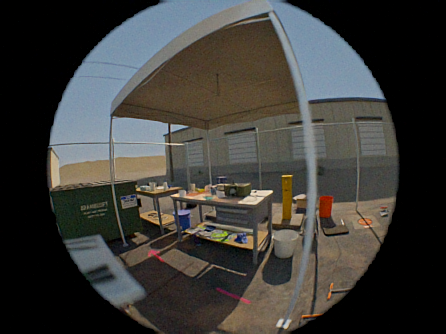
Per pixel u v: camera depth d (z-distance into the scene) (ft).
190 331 1.944
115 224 6.468
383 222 4.403
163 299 3.117
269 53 4.265
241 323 2.268
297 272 4.000
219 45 4.075
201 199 6.033
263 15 2.367
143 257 5.449
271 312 2.504
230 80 7.550
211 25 2.397
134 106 7.310
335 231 5.840
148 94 6.891
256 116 10.338
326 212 7.962
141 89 6.247
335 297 2.093
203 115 11.570
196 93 8.088
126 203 7.228
